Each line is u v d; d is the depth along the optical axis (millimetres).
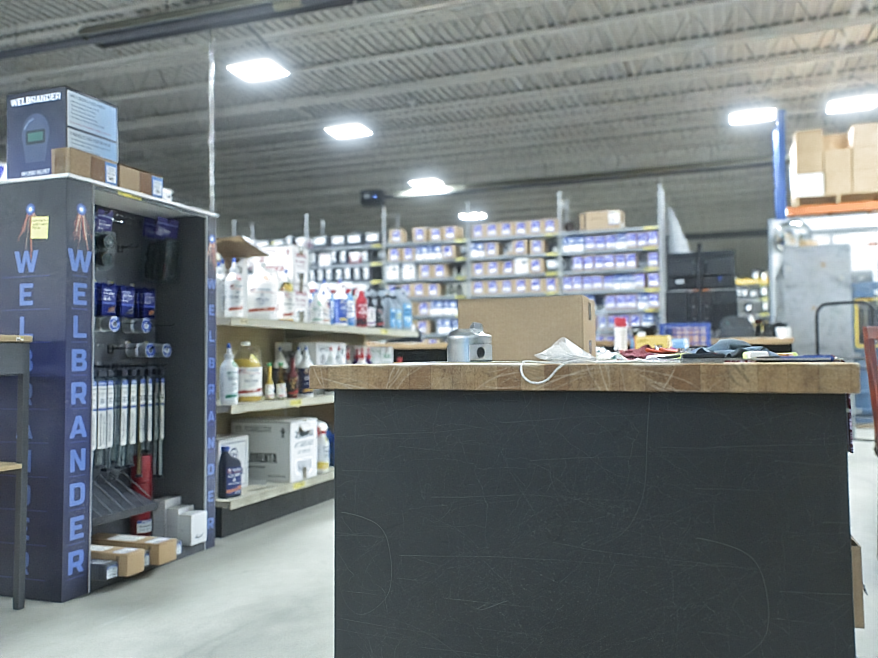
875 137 10515
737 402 1288
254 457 4192
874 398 3180
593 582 1362
